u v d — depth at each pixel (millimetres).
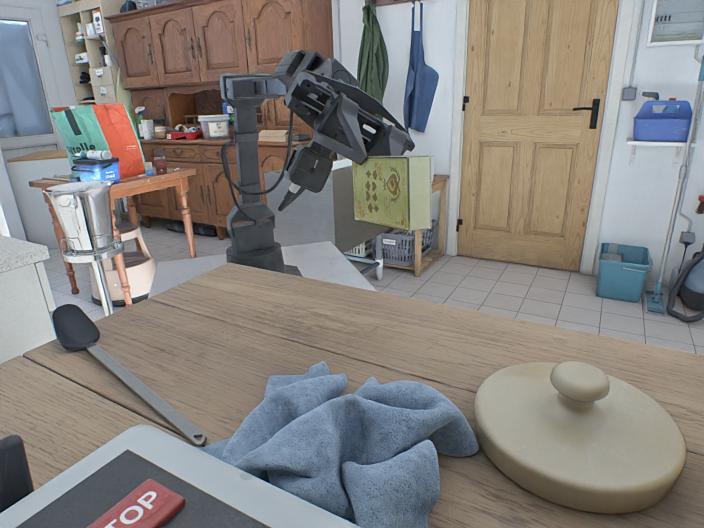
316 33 3106
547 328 467
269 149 3289
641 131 2335
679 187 2280
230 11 3200
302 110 456
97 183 1611
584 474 258
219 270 663
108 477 190
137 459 200
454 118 3024
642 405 312
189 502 177
